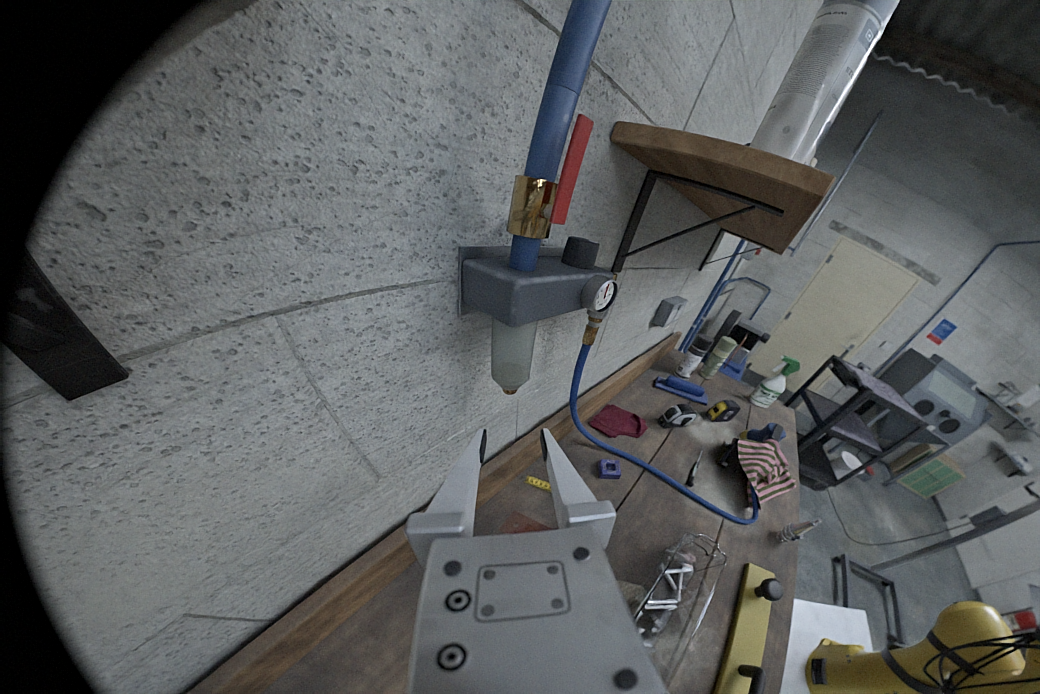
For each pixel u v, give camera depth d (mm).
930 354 2039
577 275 222
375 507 248
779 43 245
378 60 55
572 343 451
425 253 157
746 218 406
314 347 127
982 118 836
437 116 96
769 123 168
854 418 1873
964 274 1555
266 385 108
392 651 219
